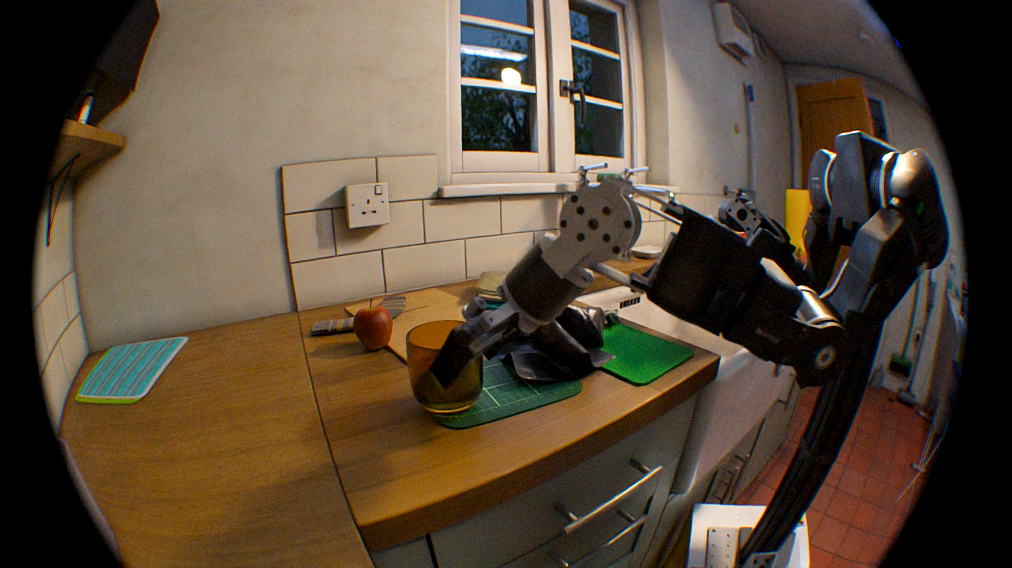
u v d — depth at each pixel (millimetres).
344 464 311
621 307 1003
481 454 334
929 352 1031
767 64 1679
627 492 402
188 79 471
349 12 617
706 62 1286
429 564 319
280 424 360
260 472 282
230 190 601
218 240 609
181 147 513
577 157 1195
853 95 1179
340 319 647
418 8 691
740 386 577
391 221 792
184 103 486
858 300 216
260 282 677
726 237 239
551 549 427
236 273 645
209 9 424
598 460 417
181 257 569
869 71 1037
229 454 296
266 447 319
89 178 354
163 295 557
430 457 329
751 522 593
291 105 622
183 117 495
